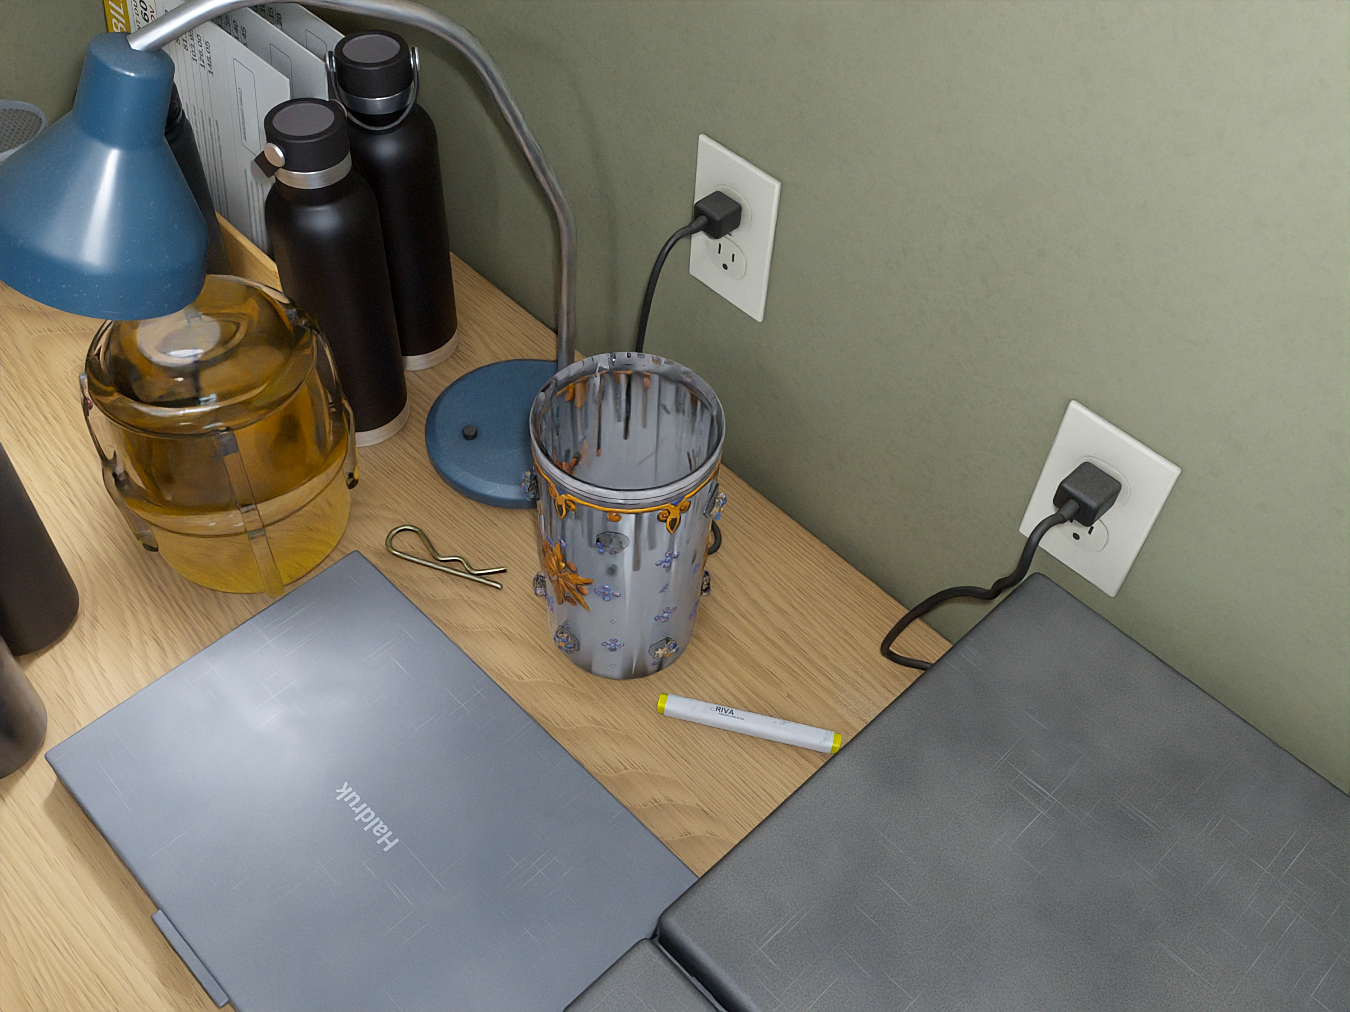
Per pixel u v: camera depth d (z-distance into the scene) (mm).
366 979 692
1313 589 651
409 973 695
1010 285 694
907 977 571
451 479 944
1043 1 589
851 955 576
